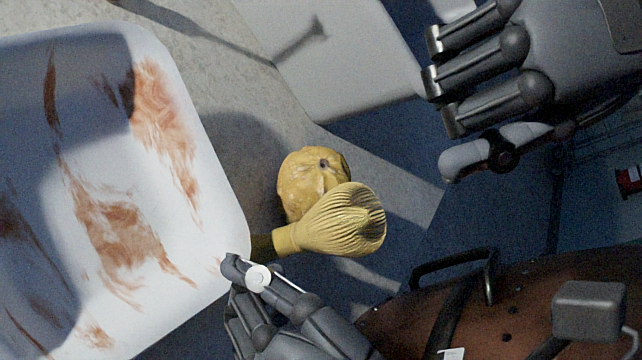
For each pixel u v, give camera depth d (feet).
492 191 8.810
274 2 1.539
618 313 0.509
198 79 1.414
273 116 1.612
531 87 0.581
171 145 1.167
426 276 6.201
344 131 1.889
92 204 1.032
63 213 0.974
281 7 1.537
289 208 1.393
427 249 6.417
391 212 1.963
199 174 1.174
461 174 0.647
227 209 1.182
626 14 0.544
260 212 1.441
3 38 0.853
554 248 10.163
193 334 1.149
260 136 1.538
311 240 1.182
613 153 11.392
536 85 0.578
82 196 1.019
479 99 0.651
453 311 1.266
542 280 1.205
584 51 0.555
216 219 1.178
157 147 1.165
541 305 1.114
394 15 2.302
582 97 0.584
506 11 0.600
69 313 0.909
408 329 1.327
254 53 1.636
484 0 13.029
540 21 0.568
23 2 1.045
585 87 0.570
